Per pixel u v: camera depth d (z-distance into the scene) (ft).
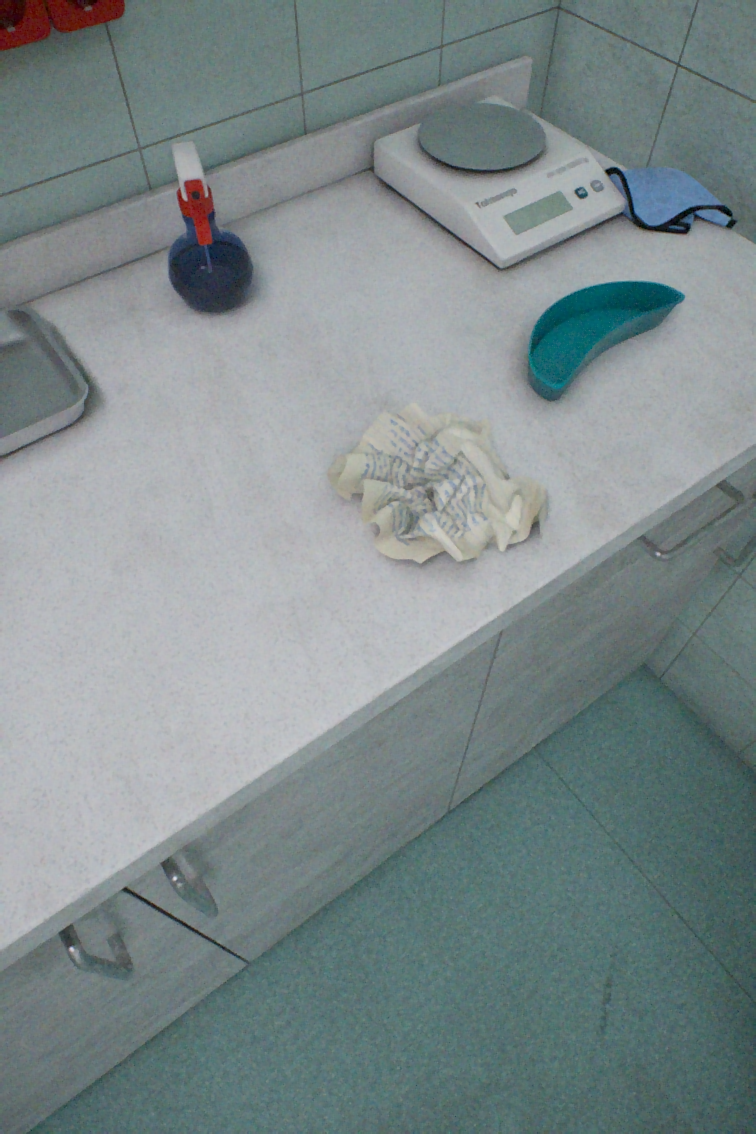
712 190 2.915
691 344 2.401
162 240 2.675
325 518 2.019
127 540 1.983
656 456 2.136
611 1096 3.703
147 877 1.948
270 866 2.633
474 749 3.350
